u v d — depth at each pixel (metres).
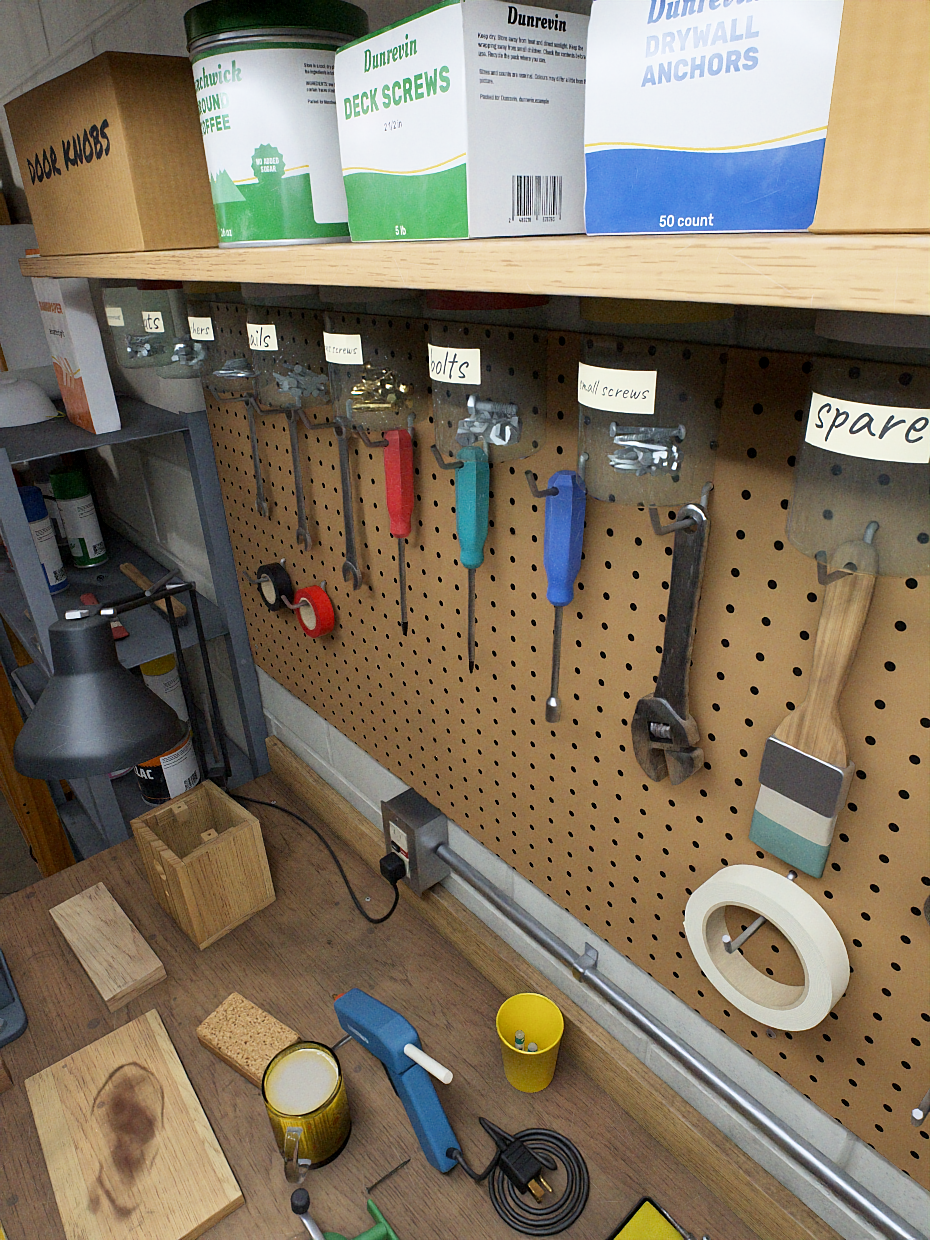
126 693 0.741
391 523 0.705
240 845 0.995
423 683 0.822
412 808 0.937
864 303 0.201
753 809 0.528
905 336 0.241
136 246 0.624
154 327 0.727
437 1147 0.733
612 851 0.666
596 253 0.260
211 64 0.477
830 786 0.443
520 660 0.677
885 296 0.196
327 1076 0.755
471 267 0.307
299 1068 0.764
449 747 0.825
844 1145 0.602
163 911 1.063
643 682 0.570
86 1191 0.726
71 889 1.104
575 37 0.365
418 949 0.993
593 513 0.552
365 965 0.974
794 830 0.473
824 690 0.429
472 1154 0.766
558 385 0.537
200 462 1.100
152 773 1.315
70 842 1.941
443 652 0.771
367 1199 0.731
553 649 0.593
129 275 0.592
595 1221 0.707
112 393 1.051
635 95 0.301
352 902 1.068
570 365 0.523
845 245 0.200
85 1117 0.790
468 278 0.311
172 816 1.040
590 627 0.594
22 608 1.337
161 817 1.028
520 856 0.787
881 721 0.434
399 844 0.942
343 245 0.371
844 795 0.448
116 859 1.156
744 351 0.424
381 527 0.783
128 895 1.091
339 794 1.169
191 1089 0.815
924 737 0.417
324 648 0.989
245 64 0.469
